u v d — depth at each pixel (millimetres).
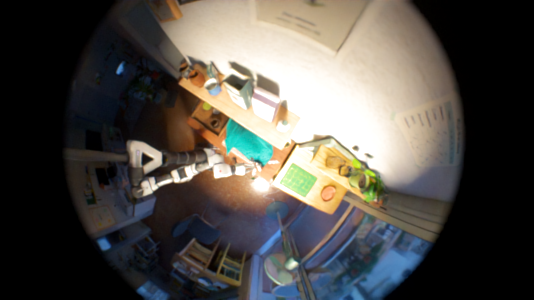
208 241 1137
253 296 469
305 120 531
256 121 527
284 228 1532
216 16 186
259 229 1594
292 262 511
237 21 192
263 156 958
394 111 146
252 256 1435
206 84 487
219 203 1664
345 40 105
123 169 1139
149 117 1895
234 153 961
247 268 1145
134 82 1215
